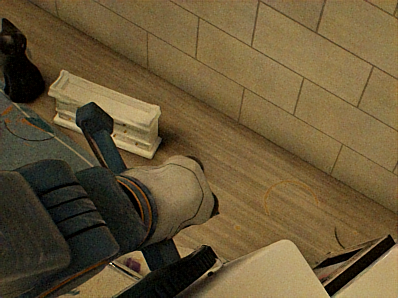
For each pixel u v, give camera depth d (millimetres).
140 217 485
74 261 398
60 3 976
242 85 926
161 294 550
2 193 343
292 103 906
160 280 553
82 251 402
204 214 557
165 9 884
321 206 959
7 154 882
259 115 957
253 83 912
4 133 895
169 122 965
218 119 988
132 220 477
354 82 826
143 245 519
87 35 1003
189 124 972
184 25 890
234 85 934
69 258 381
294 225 934
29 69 892
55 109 932
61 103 889
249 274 562
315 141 943
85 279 424
